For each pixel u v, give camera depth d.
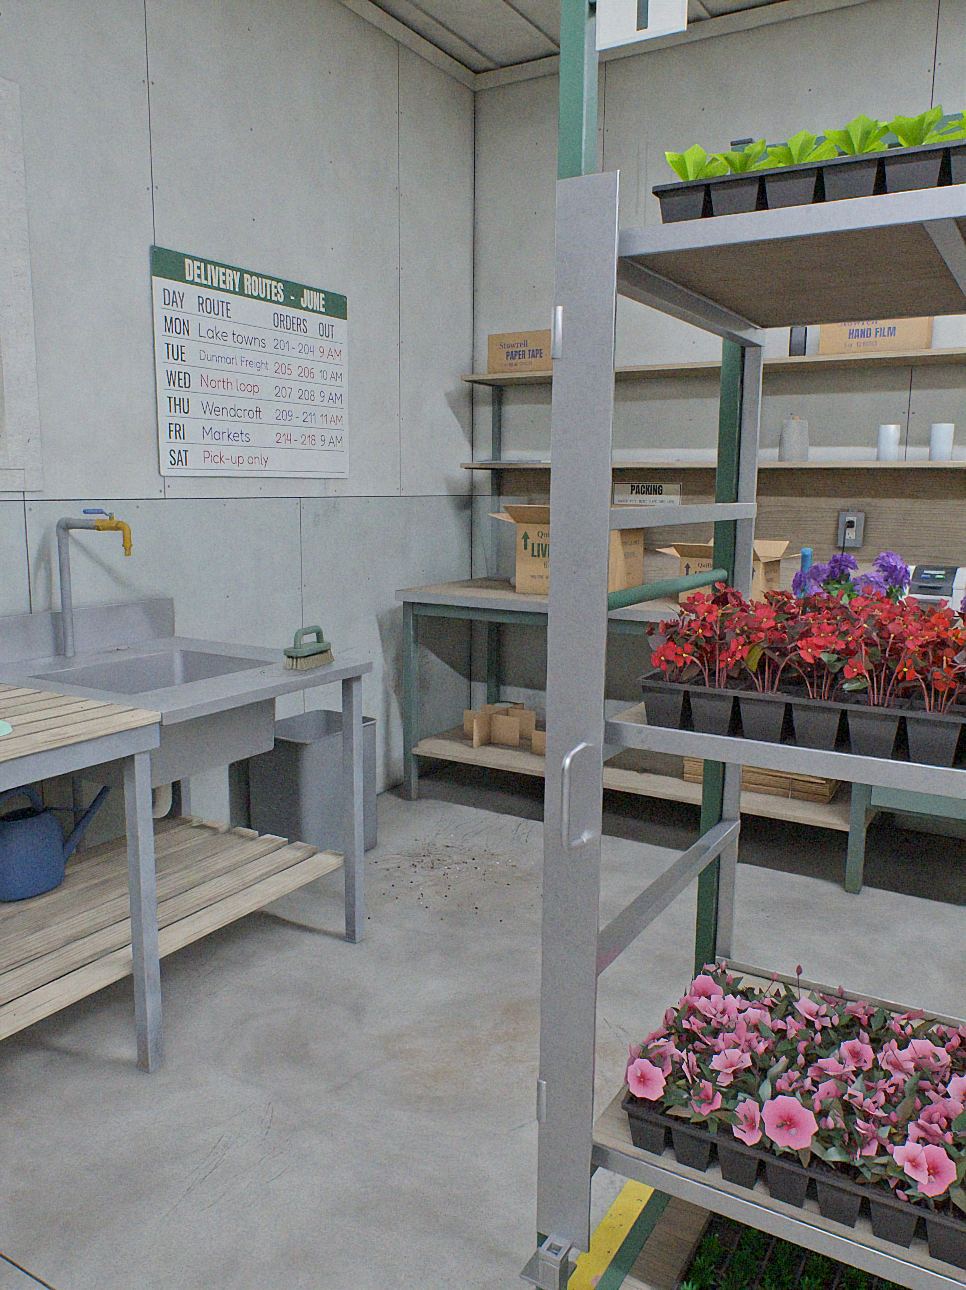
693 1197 1.072
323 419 3.558
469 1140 1.929
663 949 2.729
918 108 3.375
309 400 3.485
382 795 4.049
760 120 3.643
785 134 3.605
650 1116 1.114
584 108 0.955
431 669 4.328
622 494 4.102
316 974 2.574
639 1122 1.132
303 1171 1.838
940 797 2.931
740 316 1.329
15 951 2.171
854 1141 1.023
